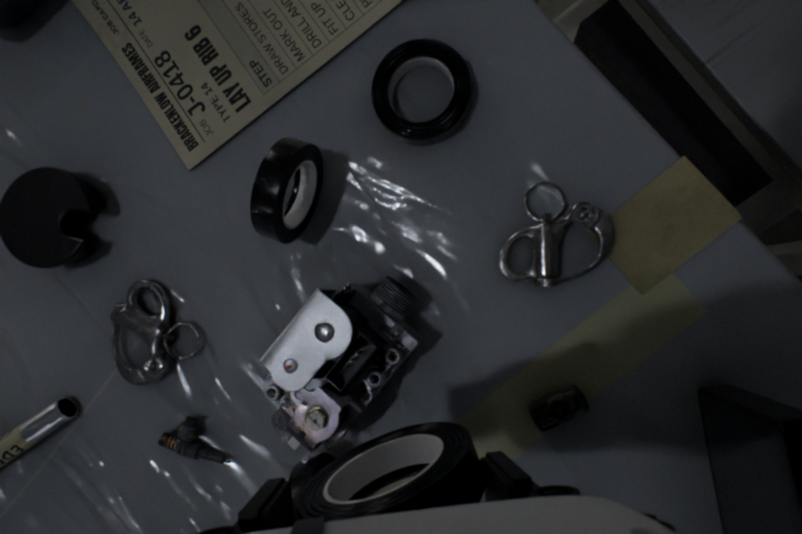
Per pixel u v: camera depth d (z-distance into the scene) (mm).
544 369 319
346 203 343
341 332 262
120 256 366
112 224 368
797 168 434
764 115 439
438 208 333
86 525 361
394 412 332
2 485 372
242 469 346
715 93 463
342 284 341
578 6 847
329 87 348
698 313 307
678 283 310
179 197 361
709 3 449
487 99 331
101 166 371
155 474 355
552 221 322
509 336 323
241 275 352
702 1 450
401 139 331
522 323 322
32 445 361
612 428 312
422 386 330
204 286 356
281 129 352
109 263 367
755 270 304
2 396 375
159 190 364
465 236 330
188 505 351
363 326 285
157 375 345
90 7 372
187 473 352
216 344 353
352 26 345
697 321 307
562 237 321
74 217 373
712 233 307
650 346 310
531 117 327
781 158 442
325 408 271
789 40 439
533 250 316
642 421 309
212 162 359
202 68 361
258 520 138
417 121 338
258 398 346
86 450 364
